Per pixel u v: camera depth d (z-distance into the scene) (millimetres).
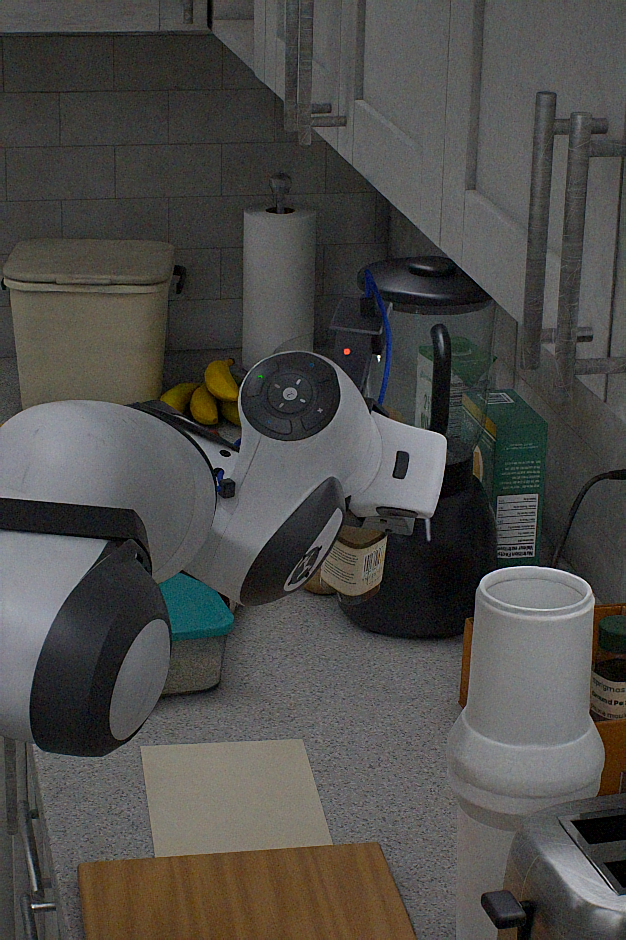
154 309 2751
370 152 1832
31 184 2970
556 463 2400
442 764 1925
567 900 1367
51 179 2973
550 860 1403
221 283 3078
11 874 2668
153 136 2983
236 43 2458
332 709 2023
